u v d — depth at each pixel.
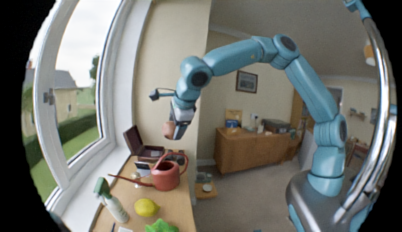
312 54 1.389
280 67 0.287
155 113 0.754
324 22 0.519
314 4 0.384
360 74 0.742
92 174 0.306
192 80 0.234
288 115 2.181
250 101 1.839
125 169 0.476
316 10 0.442
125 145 0.675
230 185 1.383
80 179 0.213
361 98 0.884
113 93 0.590
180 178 0.524
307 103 0.262
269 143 1.555
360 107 0.933
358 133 0.958
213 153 1.851
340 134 0.164
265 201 1.033
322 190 0.152
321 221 0.073
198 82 0.245
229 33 1.509
